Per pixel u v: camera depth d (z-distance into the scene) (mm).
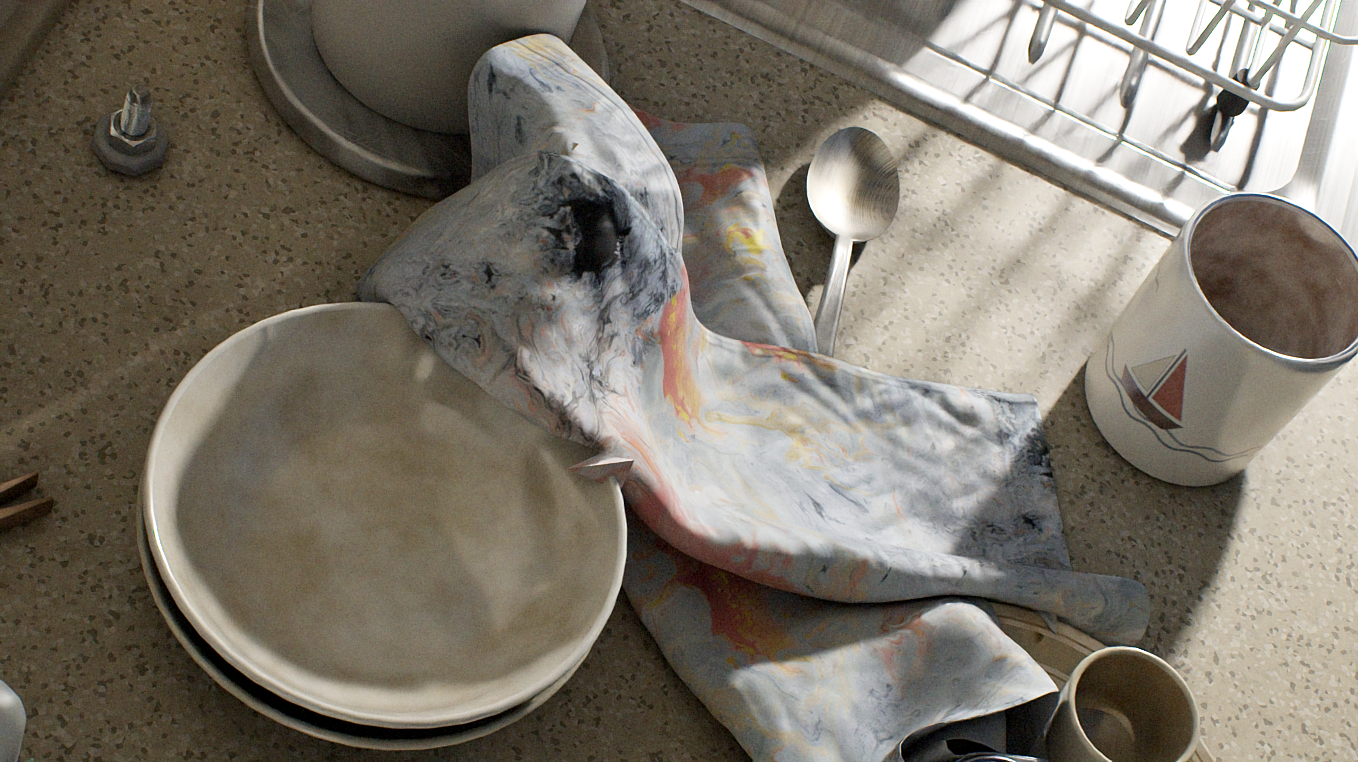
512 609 885
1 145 969
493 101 936
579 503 893
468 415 912
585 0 995
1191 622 1007
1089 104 1149
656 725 917
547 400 881
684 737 917
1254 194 1004
